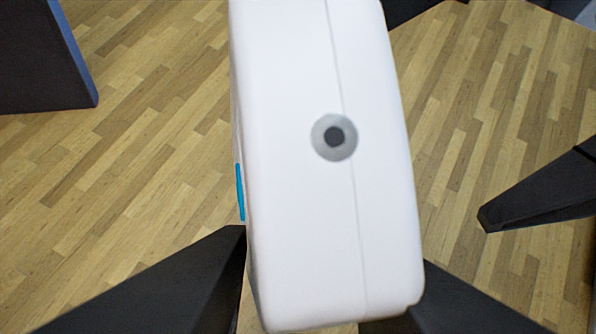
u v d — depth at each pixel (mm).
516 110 532
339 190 62
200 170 430
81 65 403
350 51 67
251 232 65
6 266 360
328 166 63
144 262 377
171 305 61
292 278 61
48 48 371
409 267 64
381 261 63
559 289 418
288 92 63
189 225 400
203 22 535
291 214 61
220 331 78
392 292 63
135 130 443
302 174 62
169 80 482
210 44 518
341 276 62
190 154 438
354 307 62
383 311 64
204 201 414
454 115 514
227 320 87
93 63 480
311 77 65
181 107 466
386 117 65
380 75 66
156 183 417
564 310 408
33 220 382
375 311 64
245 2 66
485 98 535
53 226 382
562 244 444
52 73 396
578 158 87
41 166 409
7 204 387
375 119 65
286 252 60
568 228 455
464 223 441
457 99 528
